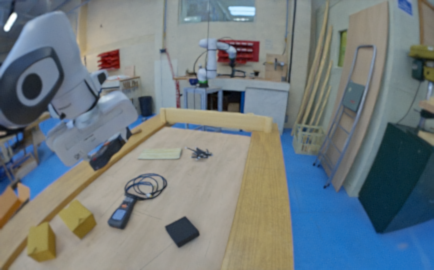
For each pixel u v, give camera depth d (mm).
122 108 304
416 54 647
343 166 1501
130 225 490
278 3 2459
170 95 3503
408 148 802
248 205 590
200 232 505
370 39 1065
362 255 832
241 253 413
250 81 2521
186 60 3177
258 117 1197
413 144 751
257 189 670
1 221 360
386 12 747
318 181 1712
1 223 353
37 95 113
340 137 1648
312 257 918
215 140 1139
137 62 3299
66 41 145
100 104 273
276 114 2703
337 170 1605
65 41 143
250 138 1188
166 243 452
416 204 740
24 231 261
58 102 178
